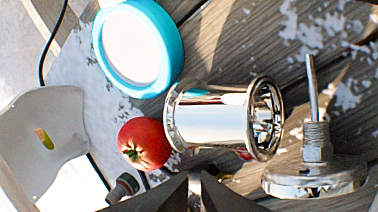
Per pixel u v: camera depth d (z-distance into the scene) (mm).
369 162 236
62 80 429
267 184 207
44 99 405
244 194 330
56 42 670
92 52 362
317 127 209
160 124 330
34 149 438
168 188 122
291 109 252
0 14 950
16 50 969
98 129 432
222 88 236
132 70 312
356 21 187
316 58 219
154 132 318
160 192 117
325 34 207
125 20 285
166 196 112
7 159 418
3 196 469
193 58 284
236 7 237
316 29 209
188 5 260
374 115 209
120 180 435
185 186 138
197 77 292
